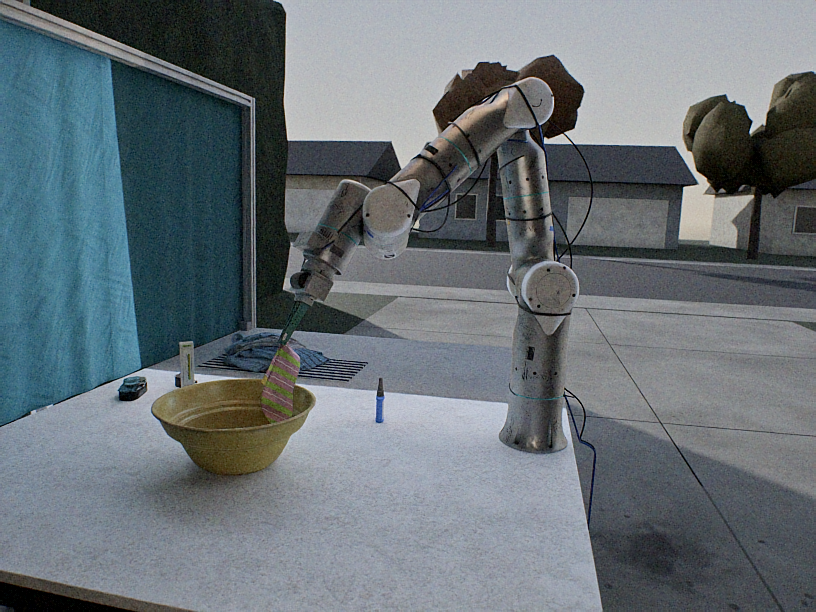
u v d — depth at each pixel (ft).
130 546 2.896
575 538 3.122
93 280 5.269
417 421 4.804
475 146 3.837
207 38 21.277
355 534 3.096
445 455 4.151
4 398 4.378
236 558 2.840
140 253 5.903
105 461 3.839
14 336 4.454
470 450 4.252
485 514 3.350
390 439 4.407
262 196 27.351
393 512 3.339
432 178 3.761
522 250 4.364
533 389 4.228
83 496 3.367
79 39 4.671
